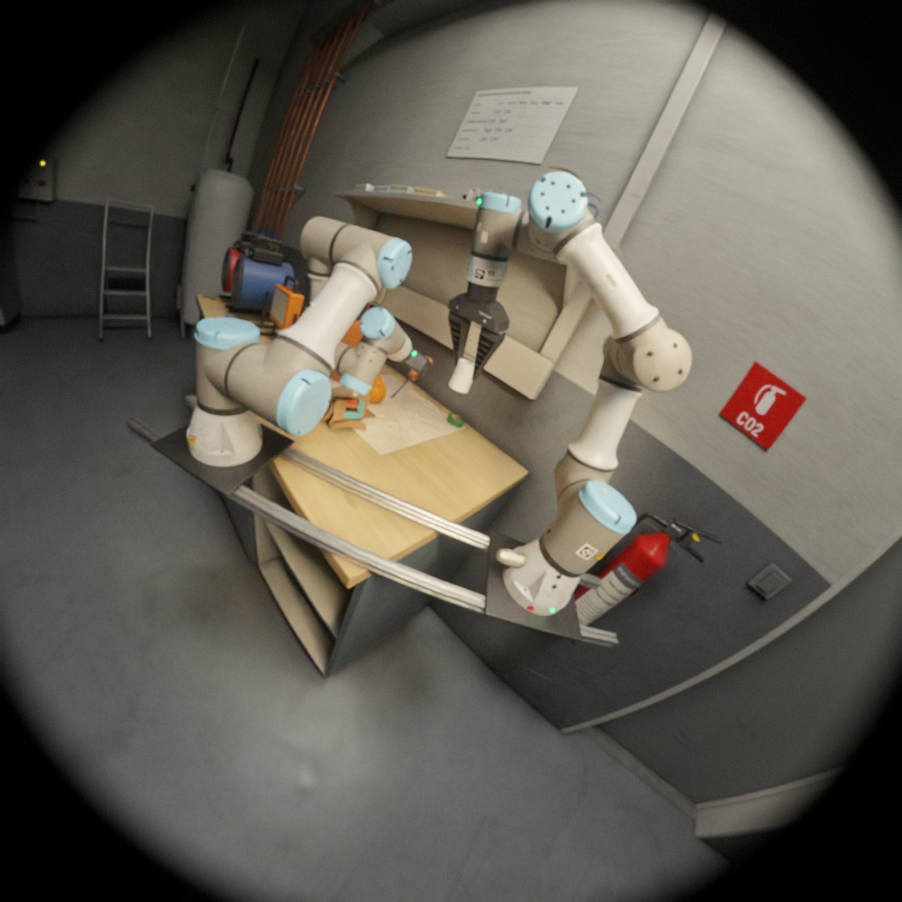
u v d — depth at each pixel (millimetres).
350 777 597
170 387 1657
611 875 434
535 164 639
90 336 1588
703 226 447
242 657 761
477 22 552
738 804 518
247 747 547
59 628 458
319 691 792
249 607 917
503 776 727
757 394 458
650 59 353
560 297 705
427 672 1011
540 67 518
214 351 295
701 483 567
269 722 637
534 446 836
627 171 507
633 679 719
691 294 507
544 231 260
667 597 643
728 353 485
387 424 744
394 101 872
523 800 661
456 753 766
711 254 455
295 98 1416
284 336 307
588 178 569
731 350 480
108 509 850
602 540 336
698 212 443
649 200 501
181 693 567
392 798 581
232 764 488
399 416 808
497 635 1052
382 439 676
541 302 740
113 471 984
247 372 297
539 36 474
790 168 284
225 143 1785
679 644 624
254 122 1813
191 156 1655
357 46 925
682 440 585
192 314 2098
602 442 416
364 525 448
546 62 502
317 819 461
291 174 1372
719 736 635
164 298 2349
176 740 459
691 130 380
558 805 657
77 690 385
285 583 975
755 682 572
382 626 780
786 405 419
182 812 326
